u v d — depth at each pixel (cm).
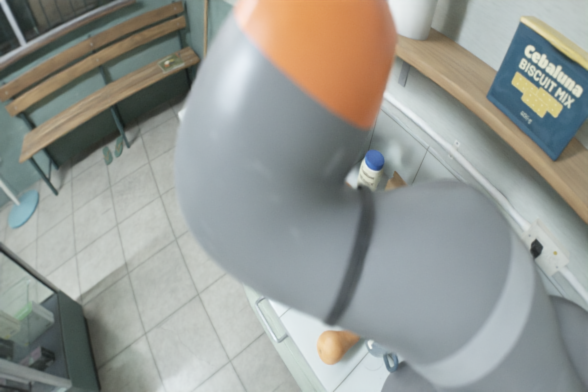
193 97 14.6
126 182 182.0
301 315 60.1
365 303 15.0
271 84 12.1
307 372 68.7
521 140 30.4
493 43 42.6
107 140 208.3
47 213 158.3
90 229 155.7
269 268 16.1
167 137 212.5
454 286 13.3
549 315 13.1
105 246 150.2
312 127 13.0
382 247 15.0
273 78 12.0
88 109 164.2
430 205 15.7
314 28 11.4
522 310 12.7
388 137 79.6
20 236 143.4
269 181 13.9
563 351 12.7
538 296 13.1
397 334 14.8
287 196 14.5
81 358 95.9
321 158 14.1
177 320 131.4
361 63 12.5
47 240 145.6
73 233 152.0
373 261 14.9
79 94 172.7
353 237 15.6
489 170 55.2
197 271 148.9
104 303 129.4
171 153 201.8
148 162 194.9
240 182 14.0
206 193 15.1
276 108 12.4
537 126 29.2
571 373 12.3
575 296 42.7
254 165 13.5
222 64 12.7
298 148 13.4
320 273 15.5
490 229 13.9
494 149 52.0
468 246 13.6
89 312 124.6
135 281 140.2
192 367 118.9
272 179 13.9
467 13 44.5
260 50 11.8
